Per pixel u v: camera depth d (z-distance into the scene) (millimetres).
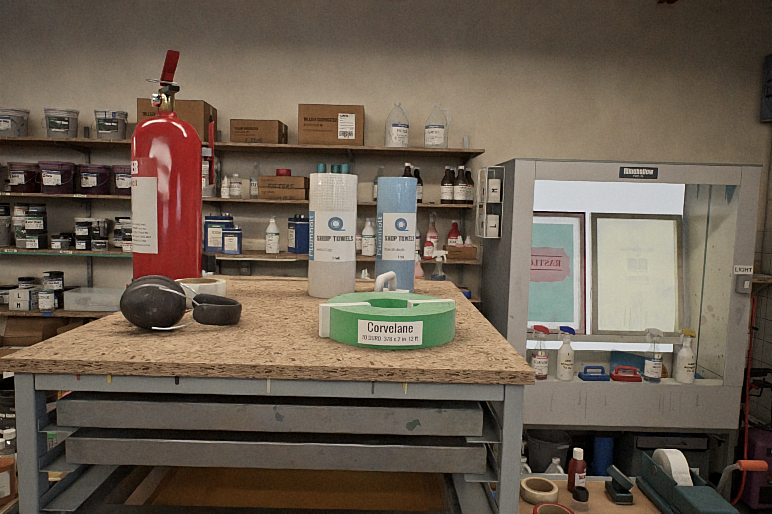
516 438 722
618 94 3659
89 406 735
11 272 3754
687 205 3433
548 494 1475
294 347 790
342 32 3618
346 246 1216
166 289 851
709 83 3655
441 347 812
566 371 2899
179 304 864
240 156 3688
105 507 771
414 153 3477
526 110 3667
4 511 1391
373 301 931
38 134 3671
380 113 3666
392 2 3601
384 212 1275
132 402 735
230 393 715
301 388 715
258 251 3621
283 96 3654
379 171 3700
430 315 808
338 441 754
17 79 3638
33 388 715
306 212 3723
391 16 3609
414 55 3632
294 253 3544
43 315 3376
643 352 3549
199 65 3634
